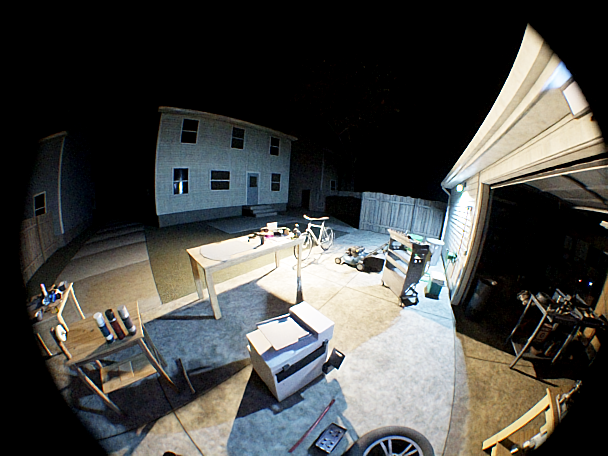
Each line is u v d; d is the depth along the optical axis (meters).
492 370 1.005
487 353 1.268
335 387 1.227
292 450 0.626
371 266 3.658
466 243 2.409
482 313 1.824
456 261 2.735
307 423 0.873
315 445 0.686
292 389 1.110
